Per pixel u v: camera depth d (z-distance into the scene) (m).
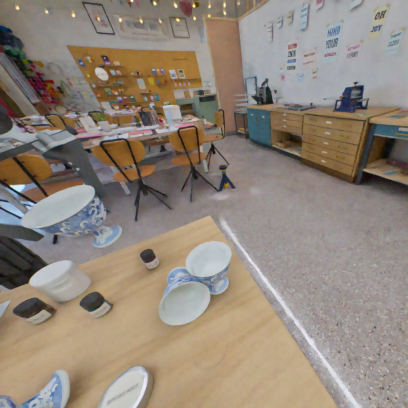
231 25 4.068
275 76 3.670
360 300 1.173
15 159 1.439
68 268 0.356
